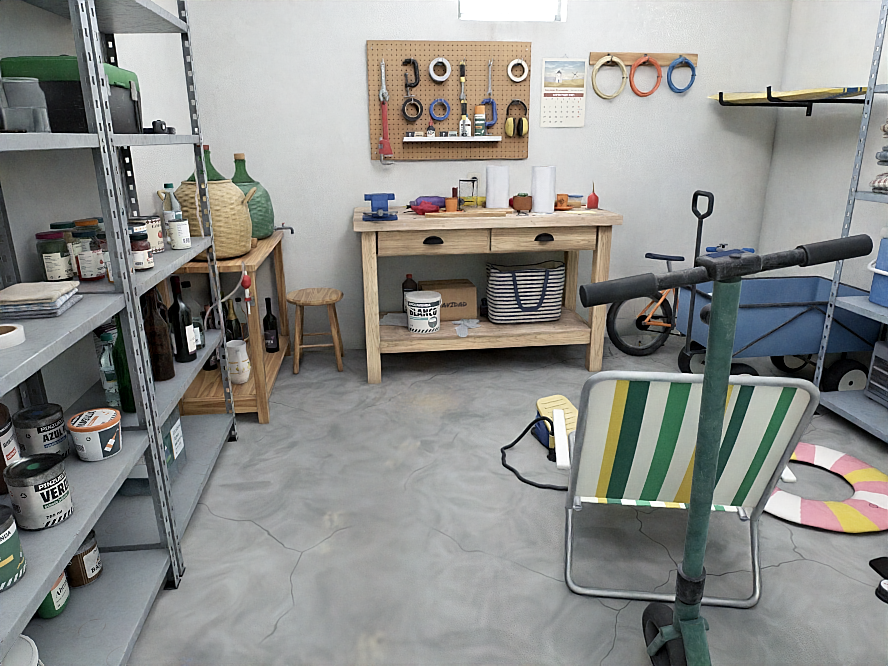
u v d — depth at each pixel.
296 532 2.016
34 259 1.651
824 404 2.744
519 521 2.065
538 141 3.517
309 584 1.779
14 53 1.582
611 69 3.443
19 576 1.065
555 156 3.555
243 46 3.184
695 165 3.671
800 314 2.727
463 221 2.981
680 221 3.768
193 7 3.100
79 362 1.887
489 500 2.187
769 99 2.894
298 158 3.389
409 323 3.271
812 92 2.695
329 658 1.521
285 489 2.265
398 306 3.718
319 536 1.995
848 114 3.090
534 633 1.594
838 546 1.910
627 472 1.636
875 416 2.570
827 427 2.697
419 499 2.197
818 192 3.333
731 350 0.926
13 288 1.359
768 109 3.619
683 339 3.887
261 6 3.136
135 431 1.625
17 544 1.065
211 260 2.649
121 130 1.649
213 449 2.313
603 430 1.544
